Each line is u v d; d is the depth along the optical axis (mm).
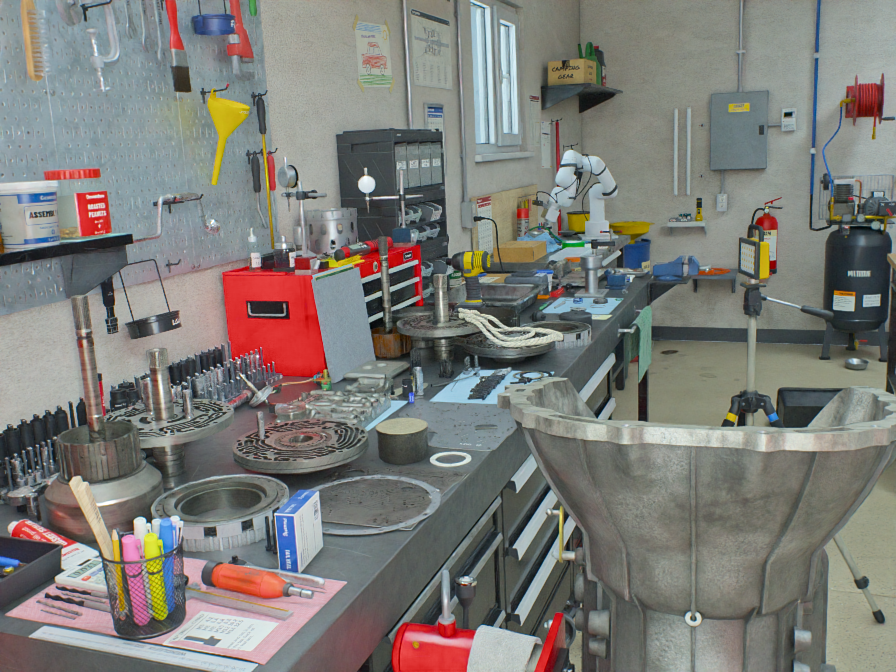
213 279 2302
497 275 3898
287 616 1093
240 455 1550
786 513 900
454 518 1489
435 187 3196
